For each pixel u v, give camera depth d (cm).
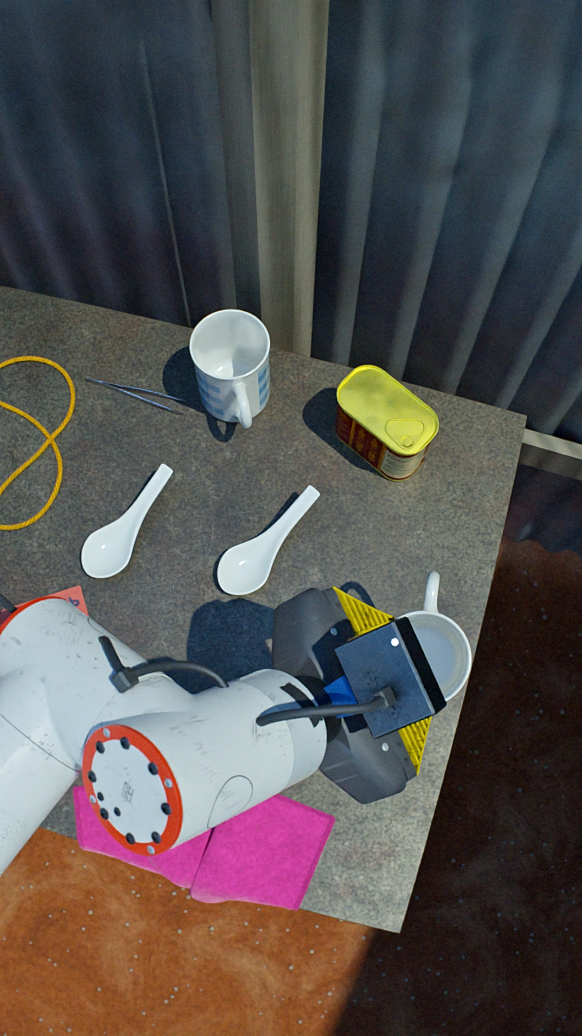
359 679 58.4
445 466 94.3
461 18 63.2
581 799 160.5
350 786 63.3
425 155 80.7
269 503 93.0
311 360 98.0
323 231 98.9
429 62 70.0
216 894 81.1
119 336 98.9
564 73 65.9
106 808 50.8
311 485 93.6
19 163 98.4
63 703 53.1
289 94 64.1
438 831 159.0
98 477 93.8
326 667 62.8
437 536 92.0
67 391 96.8
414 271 99.2
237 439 95.1
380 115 78.2
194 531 92.0
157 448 94.8
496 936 152.6
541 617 171.4
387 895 81.1
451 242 94.7
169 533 92.0
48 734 53.6
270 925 153.5
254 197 76.3
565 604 172.1
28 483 93.5
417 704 56.8
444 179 83.7
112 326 99.3
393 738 65.6
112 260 114.6
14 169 101.9
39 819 54.7
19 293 100.7
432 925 153.5
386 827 83.1
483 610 89.7
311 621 64.2
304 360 98.0
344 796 84.1
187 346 98.5
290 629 64.7
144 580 90.4
